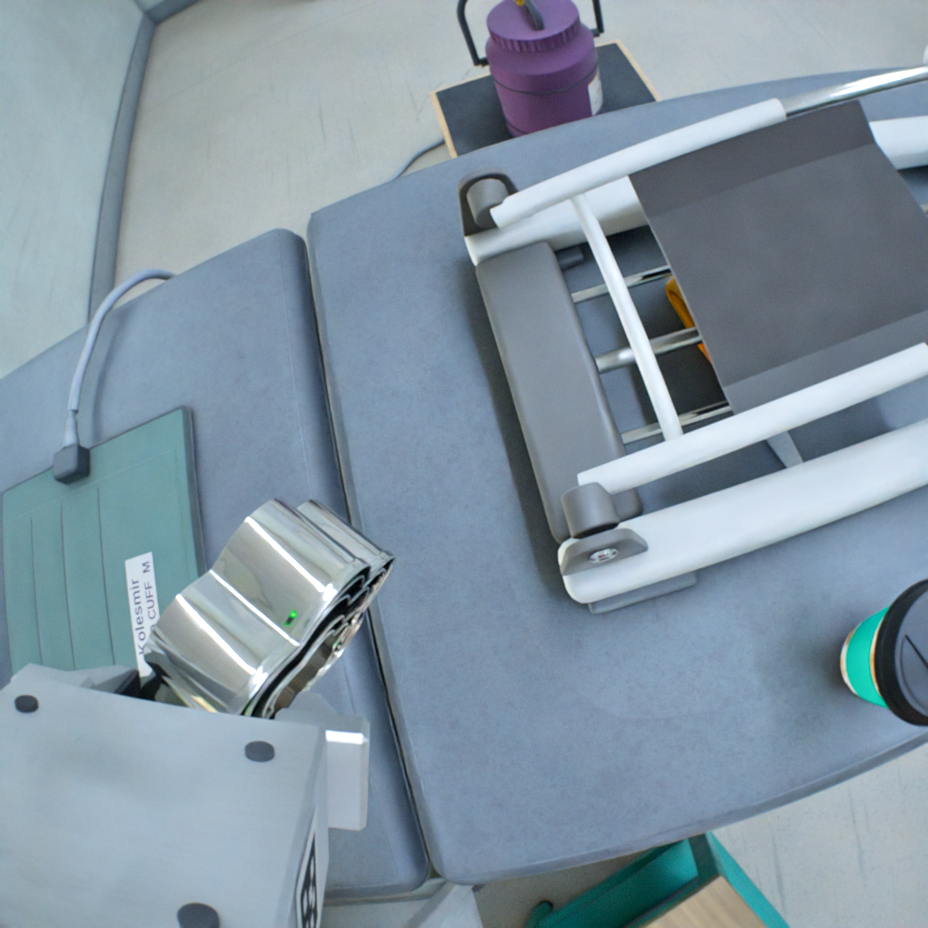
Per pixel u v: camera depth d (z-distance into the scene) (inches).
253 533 6.67
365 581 7.76
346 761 5.67
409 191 24.83
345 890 18.46
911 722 12.05
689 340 18.93
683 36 54.45
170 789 3.98
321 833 4.92
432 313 23.00
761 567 18.23
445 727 19.16
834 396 13.57
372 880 18.26
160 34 78.50
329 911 33.32
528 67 34.40
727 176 16.74
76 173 57.76
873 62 49.08
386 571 8.69
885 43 49.44
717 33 53.76
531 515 20.30
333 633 7.82
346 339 23.54
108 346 26.71
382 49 62.79
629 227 21.12
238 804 4.00
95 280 58.59
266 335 24.48
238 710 5.91
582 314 21.65
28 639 23.04
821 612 17.44
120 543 22.95
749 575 18.26
